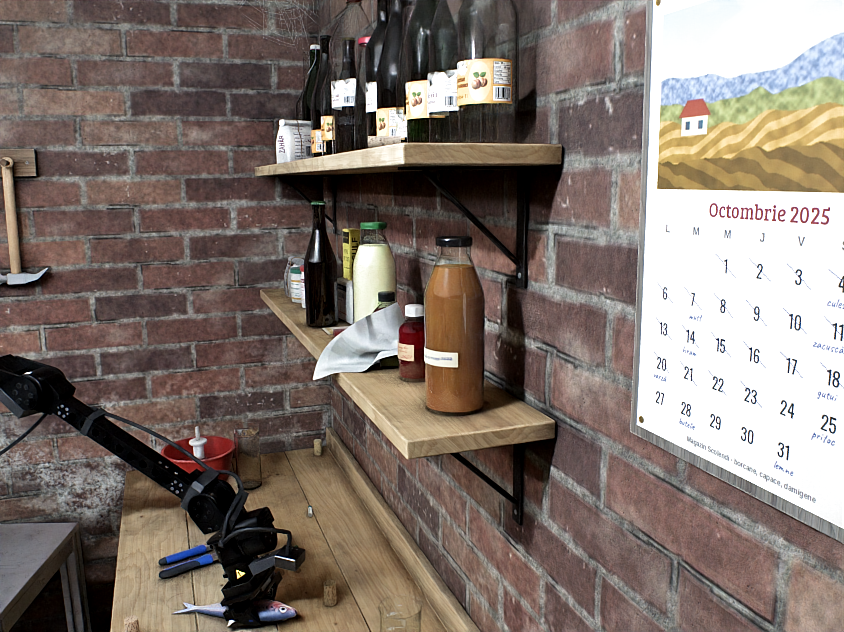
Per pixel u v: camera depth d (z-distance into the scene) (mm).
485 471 1142
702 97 620
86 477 2024
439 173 1241
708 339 635
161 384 2053
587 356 839
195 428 1953
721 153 604
